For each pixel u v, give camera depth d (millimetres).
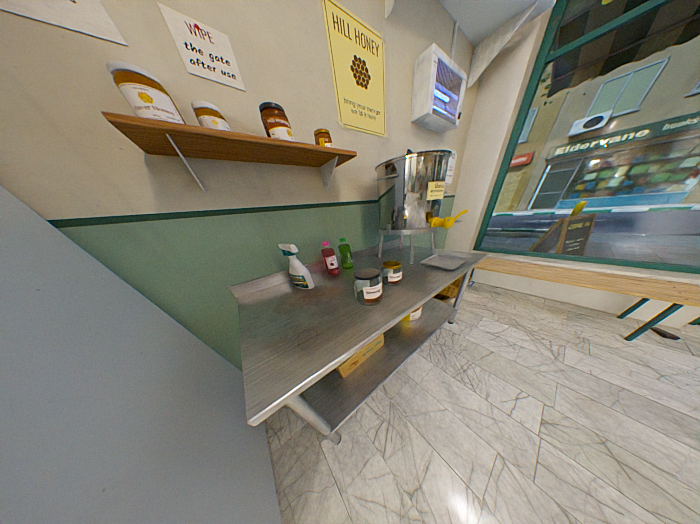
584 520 434
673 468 497
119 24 322
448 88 869
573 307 1213
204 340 646
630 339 892
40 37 286
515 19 794
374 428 660
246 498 402
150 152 390
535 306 1266
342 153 536
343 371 677
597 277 981
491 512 459
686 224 2996
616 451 540
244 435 530
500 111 1061
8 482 161
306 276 620
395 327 973
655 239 2386
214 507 323
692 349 832
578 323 1068
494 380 787
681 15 1212
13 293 236
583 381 745
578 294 1199
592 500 460
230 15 396
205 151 415
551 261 1235
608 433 581
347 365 680
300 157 527
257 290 686
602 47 1441
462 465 545
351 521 467
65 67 308
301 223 705
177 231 483
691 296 745
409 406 720
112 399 272
